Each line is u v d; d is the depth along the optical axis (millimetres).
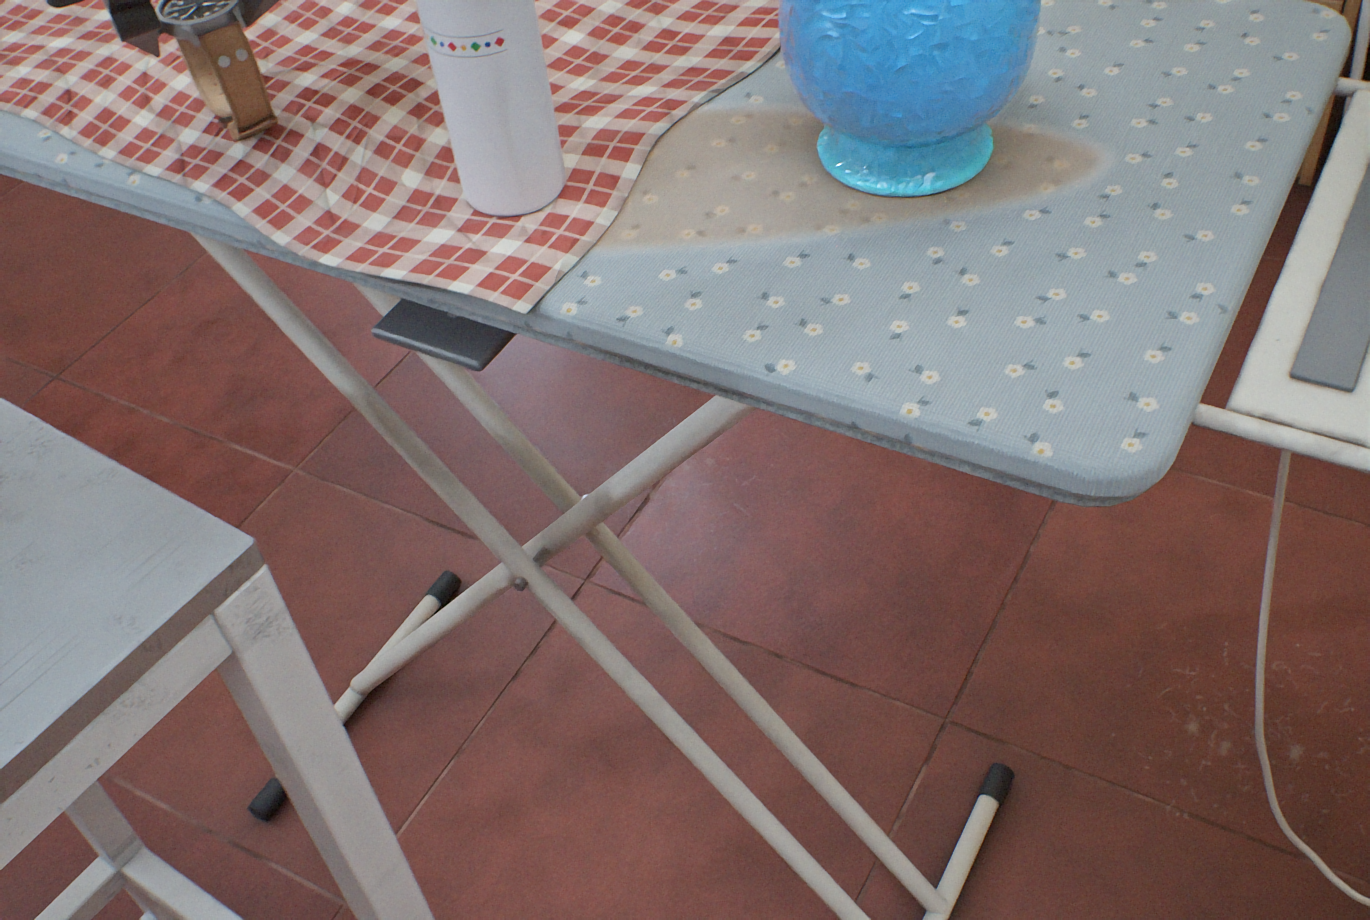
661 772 1439
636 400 1838
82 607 521
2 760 476
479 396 1092
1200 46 708
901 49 569
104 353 2006
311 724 610
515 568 1084
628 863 1370
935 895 1280
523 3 588
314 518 1738
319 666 1575
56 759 497
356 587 1652
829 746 1443
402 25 796
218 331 2019
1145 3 742
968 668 1495
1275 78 681
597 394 1852
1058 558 1590
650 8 785
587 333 604
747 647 1541
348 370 1027
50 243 2215
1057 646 1505
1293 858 1313
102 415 1911
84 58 802
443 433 1826
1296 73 683
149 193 705
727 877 1350
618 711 1496
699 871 1357
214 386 1933
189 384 1941
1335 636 1483
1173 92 681
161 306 2073
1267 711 1427
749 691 1196
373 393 1035
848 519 1659
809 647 1533
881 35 568
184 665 533
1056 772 1399
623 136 693
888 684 1490
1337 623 1494
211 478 1805
